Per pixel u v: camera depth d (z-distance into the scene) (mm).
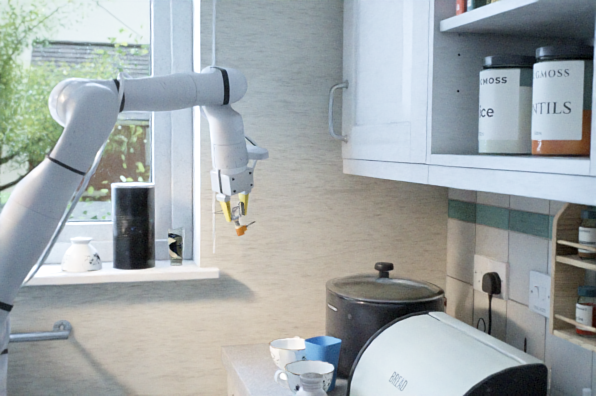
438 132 1323
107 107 1276
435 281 1970
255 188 1823
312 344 1481
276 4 1803
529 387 1114
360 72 1668
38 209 1252
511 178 1074
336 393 1487
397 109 1475
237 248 1822
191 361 1813
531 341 1588
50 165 1252
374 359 1376
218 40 1773
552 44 1370
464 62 1326
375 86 1581
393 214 1924
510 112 1230
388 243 1927
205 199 1792
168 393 1804
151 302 1777
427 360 1244
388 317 1500
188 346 1808
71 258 1723
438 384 1165
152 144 1909
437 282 1972
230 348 1805
